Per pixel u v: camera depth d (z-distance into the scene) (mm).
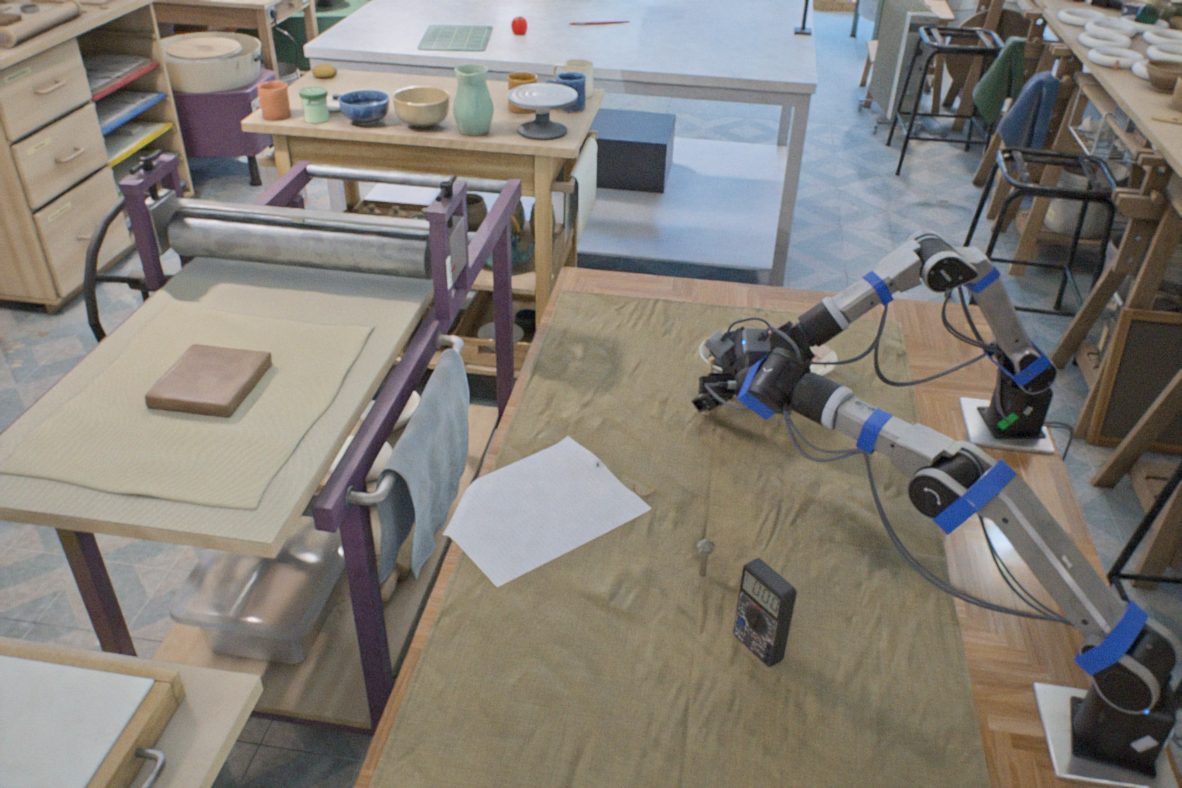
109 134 3875
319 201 4296
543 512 1496
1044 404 1644
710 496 1536
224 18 4621
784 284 3762
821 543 1454
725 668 1259
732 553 1432
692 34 3349
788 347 1518
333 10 5290
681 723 1189
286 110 2634
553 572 1393
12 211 3214
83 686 1078
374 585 1658
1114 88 3081
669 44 3242
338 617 2067
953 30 4624
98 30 3807
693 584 1380
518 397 1747
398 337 1744
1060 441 2977
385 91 2855
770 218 3690
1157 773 1138
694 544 1446
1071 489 1570
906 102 4949
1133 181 4149
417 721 1184
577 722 1187
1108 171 3173
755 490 1550
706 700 1218
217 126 4215
